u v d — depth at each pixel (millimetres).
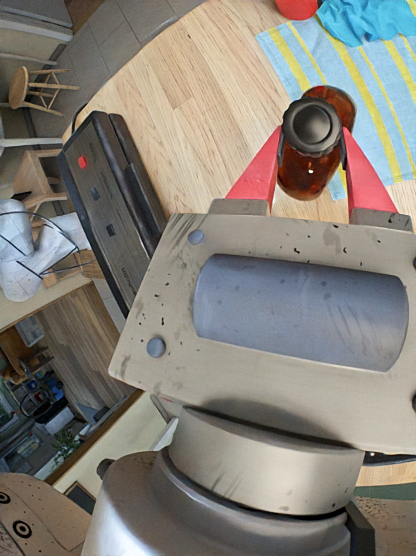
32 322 3273
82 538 66
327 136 99
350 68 199
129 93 348
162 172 384
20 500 64
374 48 169
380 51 167
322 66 214
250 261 64
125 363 73
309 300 53
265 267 61
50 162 1829
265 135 290
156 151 373
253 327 58
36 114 1701
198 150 341
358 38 171
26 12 791
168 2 869
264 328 57
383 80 186
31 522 56
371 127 222
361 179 90
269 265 62
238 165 324
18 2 714
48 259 538
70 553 53
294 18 189
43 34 1018
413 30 126
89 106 394
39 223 1603
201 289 63
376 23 142
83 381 3244
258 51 239
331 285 53
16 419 4552
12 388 4561
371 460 382
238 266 63
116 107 370
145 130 366
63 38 1166
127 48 1113
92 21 1091
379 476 404
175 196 391
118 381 2654
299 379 56
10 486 69
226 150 323
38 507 67
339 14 163
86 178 368
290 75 238
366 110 215
